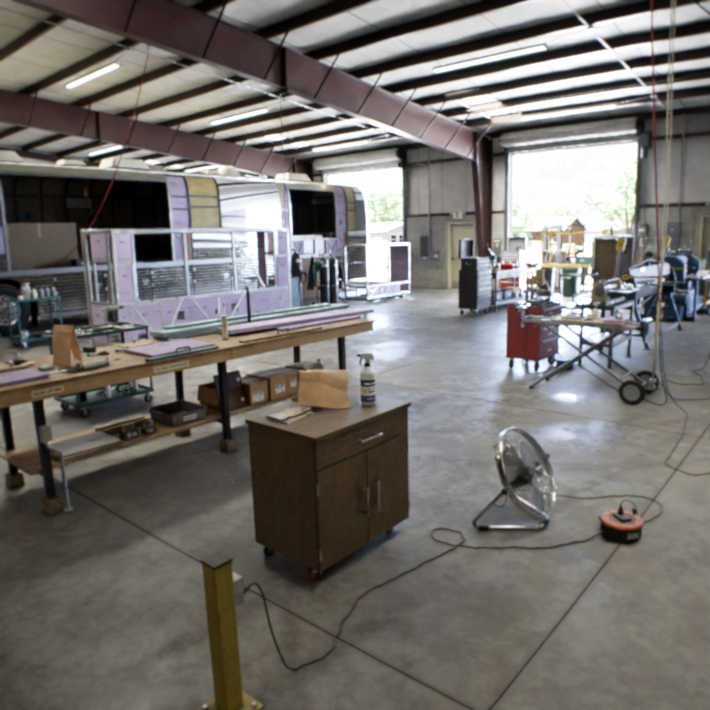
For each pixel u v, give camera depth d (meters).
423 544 3.383
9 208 13.671
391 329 11.395
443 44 11.420
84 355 4.511
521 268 14.872
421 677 2.335
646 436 5.064
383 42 11.452
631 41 10.581
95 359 4.341
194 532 3.580
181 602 2.870
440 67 12.002
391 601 2.850
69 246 13.031
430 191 19.847
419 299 16.765
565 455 4.688
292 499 3.014
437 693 2.246
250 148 20.588
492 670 2.360
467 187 18.936
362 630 2.638
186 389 7.109
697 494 3.898
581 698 2.188
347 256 19.233
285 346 5.196
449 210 19.528
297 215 20.721
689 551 3.194
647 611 2.693
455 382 7.145
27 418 6.028
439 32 10.830
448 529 3.542
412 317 13.031
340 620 2.713
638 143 15.276
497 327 11.341
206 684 2.317
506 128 17.402
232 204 15.576
